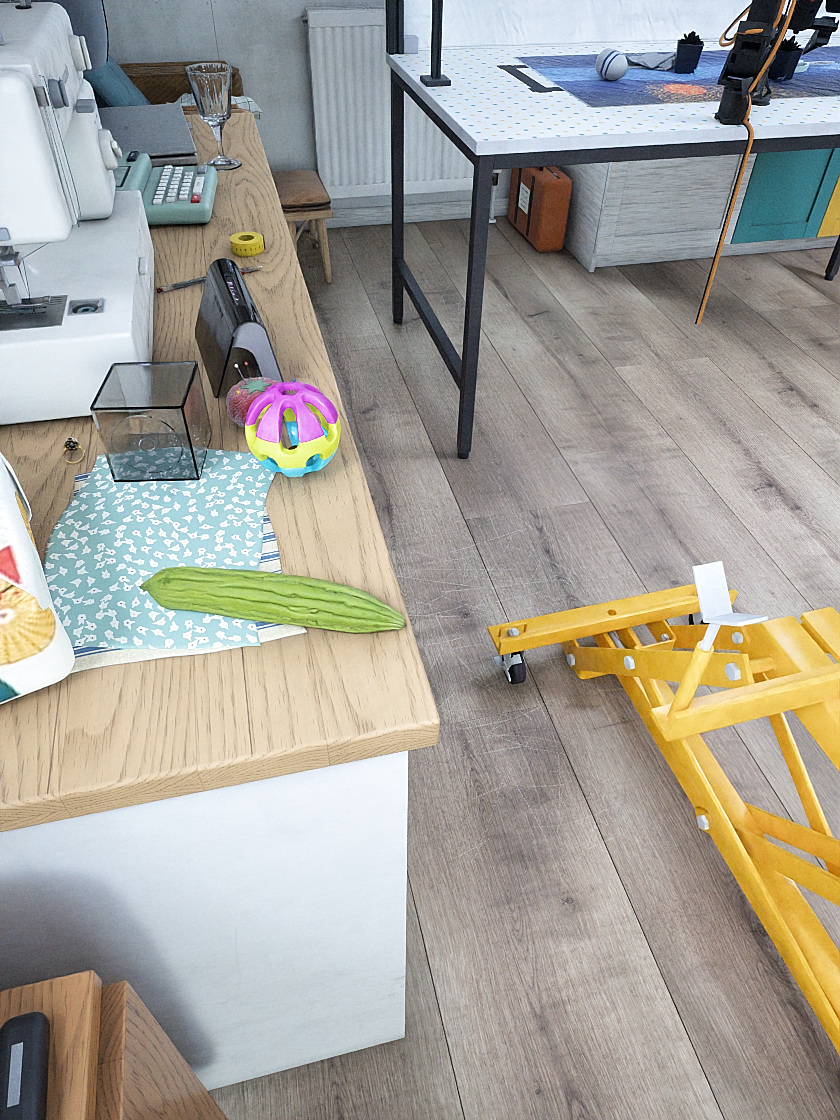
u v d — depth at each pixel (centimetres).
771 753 135.8
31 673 49.1
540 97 169.9
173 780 47.9
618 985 107.9
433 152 293.2
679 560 171.7
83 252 83.1
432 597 162.0
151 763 47.9
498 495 187.4
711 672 97.7
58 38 75.3
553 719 140.2
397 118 210.1
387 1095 98.1
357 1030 95.6
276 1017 85.2
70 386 72.1
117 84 226.1
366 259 289.1
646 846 122.9
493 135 147.9
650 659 112.7
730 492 189.9
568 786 130.4
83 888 56.2
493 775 131.7
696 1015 105.4
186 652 54.2
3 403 71.7
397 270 234.5
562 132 150.2
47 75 67.1
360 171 291.2
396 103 207.5
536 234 291.9
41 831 50.0
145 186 115.8
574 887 117.9
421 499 185.7
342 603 54.1
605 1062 101.1
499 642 137.4
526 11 204.1
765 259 295.8
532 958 110.3
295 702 51.4
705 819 118.8
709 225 281.1
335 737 49.5
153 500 66.4
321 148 282.9
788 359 239.1
